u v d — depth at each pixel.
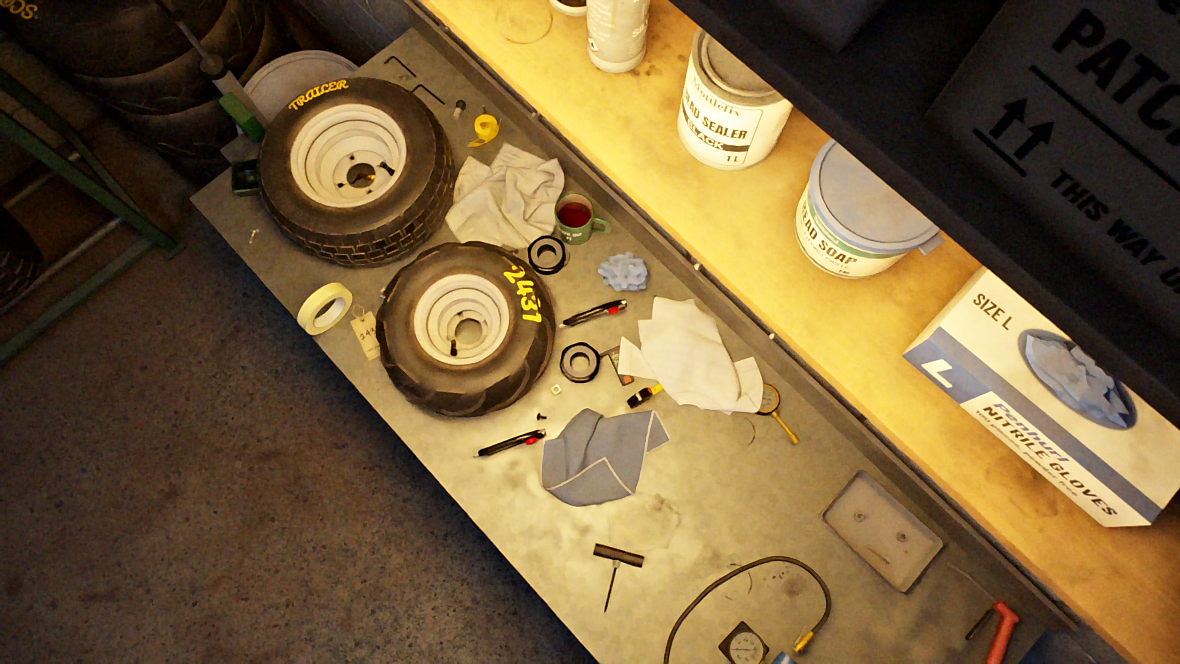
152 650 2.255
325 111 1.559
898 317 0.766
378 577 2.305
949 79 0.476
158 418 2.452
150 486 2.391
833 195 0.697
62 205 2.670
